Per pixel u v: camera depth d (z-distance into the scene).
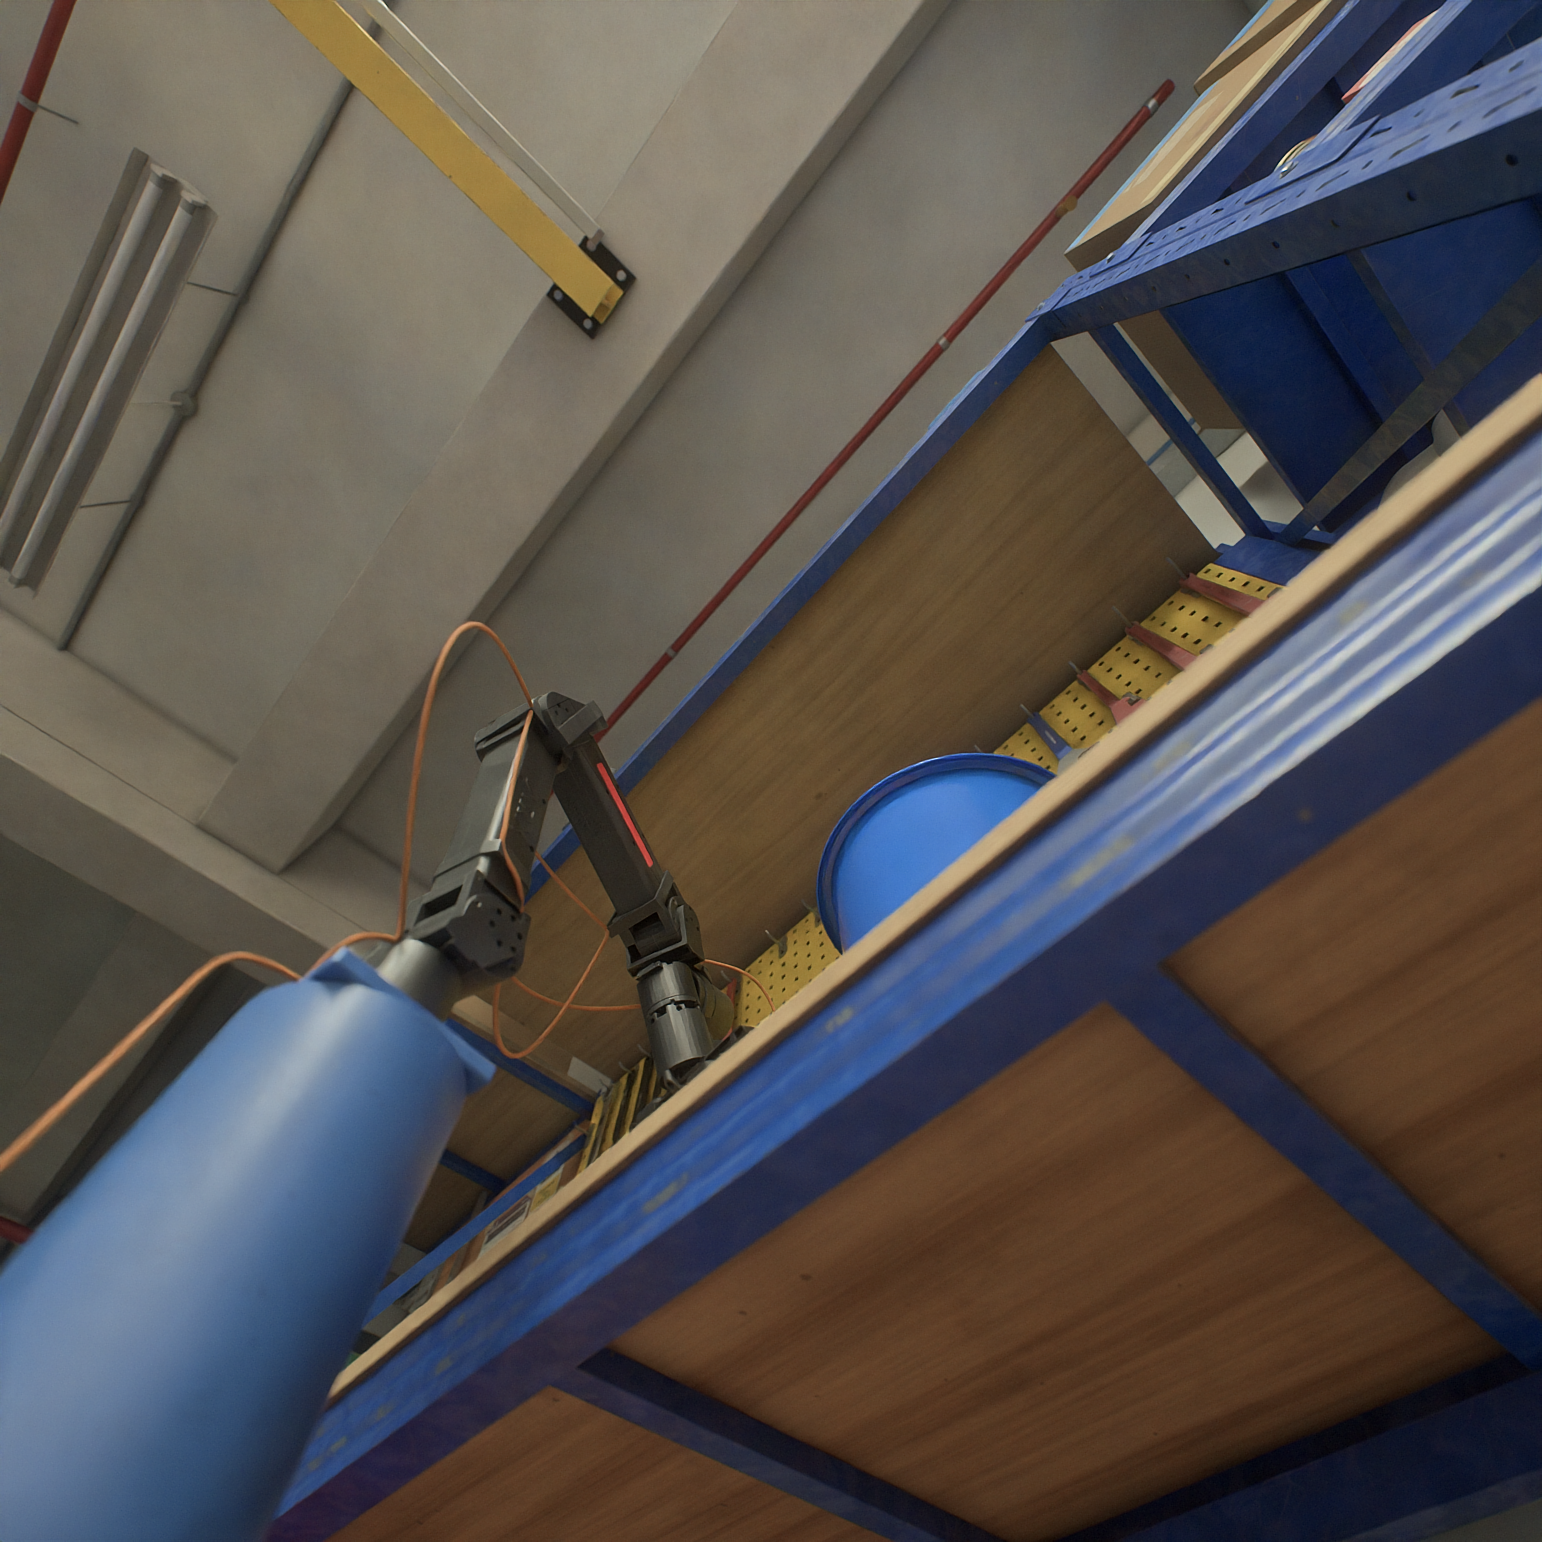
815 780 1.547
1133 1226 0.452
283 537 2.373
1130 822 0.293
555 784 0.746
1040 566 1.357
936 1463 0.579
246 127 1.928
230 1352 0.231
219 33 1.848
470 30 1.844
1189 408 1.387
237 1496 0.219
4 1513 0.184
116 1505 0.195
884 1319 0.495
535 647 2.526
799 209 1.998
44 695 2.370
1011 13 1.827
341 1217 0.280
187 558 2.402
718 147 1.665
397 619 2.132
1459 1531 0.503
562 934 1.723
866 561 1.354
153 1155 0.268
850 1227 0.454
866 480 2.293
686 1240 0.364
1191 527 1.326
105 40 1.855
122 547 2.388
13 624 2.465
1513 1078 0.397
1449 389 0.647
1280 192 0.646
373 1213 0.294
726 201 1.708
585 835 0.750
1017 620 1.400
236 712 2.633
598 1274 0.380
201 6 1.827
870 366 2.159
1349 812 0.259
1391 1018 0.379
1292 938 0.358
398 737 2.658
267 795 2.381
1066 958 0.287
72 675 2.488
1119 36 1.845
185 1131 0.276
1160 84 1.884
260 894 2.420
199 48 1.861
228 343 2.139
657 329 1.818
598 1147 1.636
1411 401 0.696
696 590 2.441
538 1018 1.834
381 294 2.086
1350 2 0.896
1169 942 0.284
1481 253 0.700
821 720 1.489
